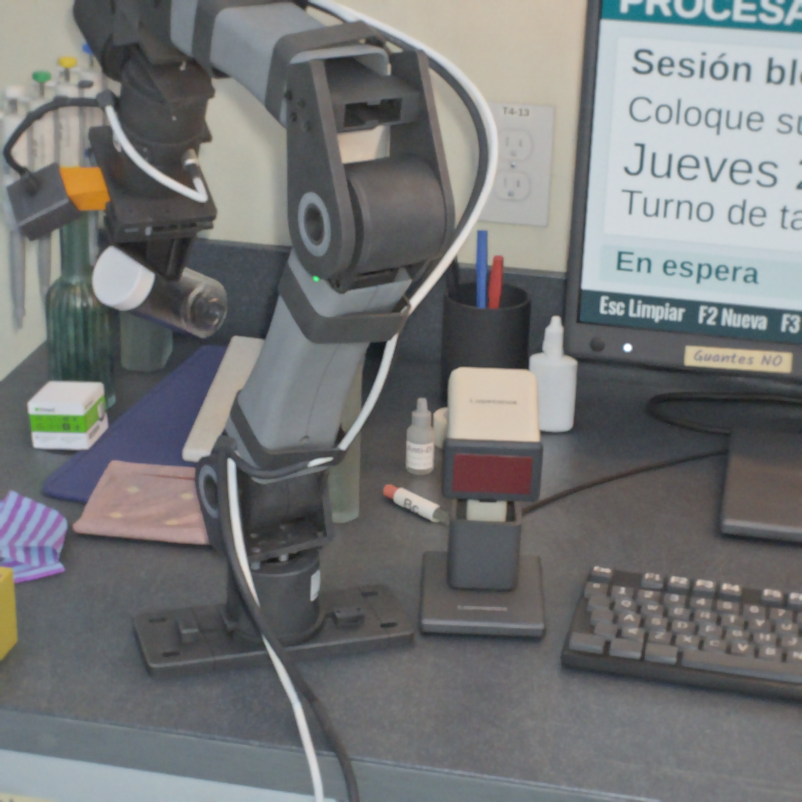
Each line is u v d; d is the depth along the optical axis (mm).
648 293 1507
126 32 1269
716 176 1459
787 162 1443
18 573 1382
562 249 1755
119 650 1289
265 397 1190
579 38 1677
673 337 1518
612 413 1702
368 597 1348
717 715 1234
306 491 1264
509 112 1710
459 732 1206
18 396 1700
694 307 1503
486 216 1753
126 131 1296
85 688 1242
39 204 1323
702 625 1307
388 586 1386
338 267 1057
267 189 1795
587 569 1419
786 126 1433
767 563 1437
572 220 1503
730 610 1328
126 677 1257
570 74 1691
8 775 1269
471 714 1226
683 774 1169
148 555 1420
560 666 1286
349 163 1071
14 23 1785
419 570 1410
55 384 1617
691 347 1518
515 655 1298
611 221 1491
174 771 1209
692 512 1516
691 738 1207
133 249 1386
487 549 1339
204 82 1270
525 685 1262
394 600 1345
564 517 1501
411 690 1252
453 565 1346
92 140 1358
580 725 1218
